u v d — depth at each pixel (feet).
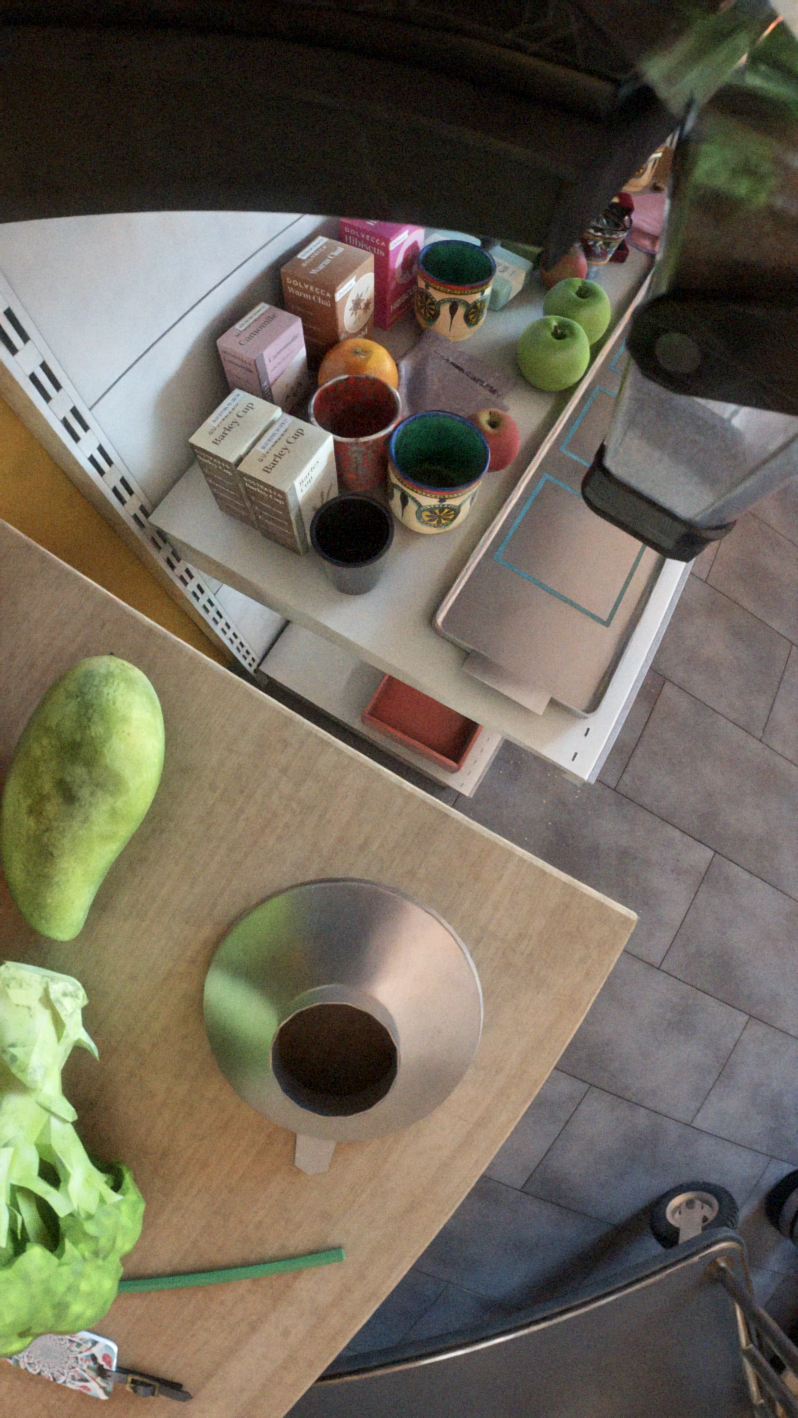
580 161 0.273
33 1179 0.549
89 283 1.003
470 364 1.902
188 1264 0.708
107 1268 0.495
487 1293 2.935
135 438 1.467
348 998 0.693
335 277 1.462
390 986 0.760
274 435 1.374
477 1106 0.813
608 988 3.562
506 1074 0.829
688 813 3.878
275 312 1.487
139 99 0.348
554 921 0.895
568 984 0.870
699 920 3.692
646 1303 2.190
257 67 0.298
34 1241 0.486
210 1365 0.647
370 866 0.906
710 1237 2.349
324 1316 0.693
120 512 1.578
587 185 0.295
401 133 0.309
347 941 0.797
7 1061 0.599
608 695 1.636
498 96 0.294
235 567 1.680
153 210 0.482
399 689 3.575
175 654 0.975
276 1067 0.672
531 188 0.308
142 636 0.980
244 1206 0.747
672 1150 3.254
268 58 0.303
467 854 0.917
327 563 1.430
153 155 0.408
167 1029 0.822
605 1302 2.197
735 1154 3.236
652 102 0.311
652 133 0.358
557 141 0.279
